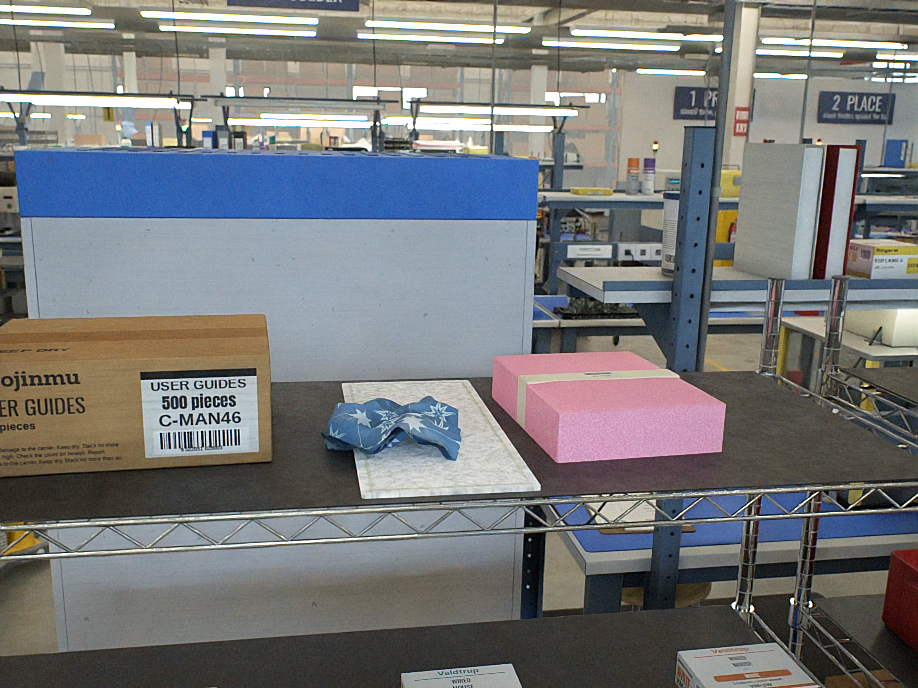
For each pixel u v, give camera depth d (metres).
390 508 0.858
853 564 2.093
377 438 0.998
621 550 1.983
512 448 1.009
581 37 15.201
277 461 0.966
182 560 2.006
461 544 2.113
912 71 14.793
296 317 1.924
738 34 9.171
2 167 8.831
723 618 1.442
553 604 3.556
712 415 1.011
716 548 2.005
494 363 1.203
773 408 1.197
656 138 12.640
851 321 2.357
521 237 1.967
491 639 1.367
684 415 1.002
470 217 1.938
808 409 1.196
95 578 1.982
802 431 1.104
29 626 3.319
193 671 1.270
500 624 1.410
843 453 1.029
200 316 1.113
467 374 2.019
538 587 2.652
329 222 1.890
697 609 1.468
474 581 2.141
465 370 2.016
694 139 1.707
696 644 1.366
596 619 1.431
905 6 9.287
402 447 1.005
